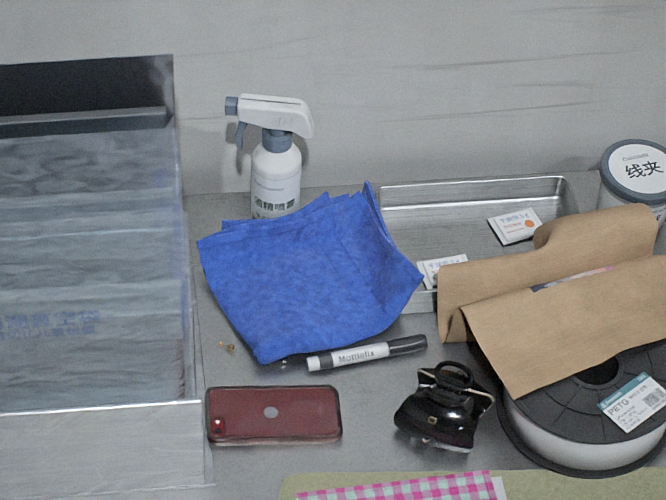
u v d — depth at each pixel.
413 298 1.602
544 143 1.801
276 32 1.609
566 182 1.733
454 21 1.634
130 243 1.497
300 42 1.625
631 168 1.697
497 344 1.507
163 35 1.589
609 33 1.680
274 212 1.638
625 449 1.457
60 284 1.528
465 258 1.678
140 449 1.386
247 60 1.634
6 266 1.495
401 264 1.588
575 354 1.502
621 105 1.771
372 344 1.575
